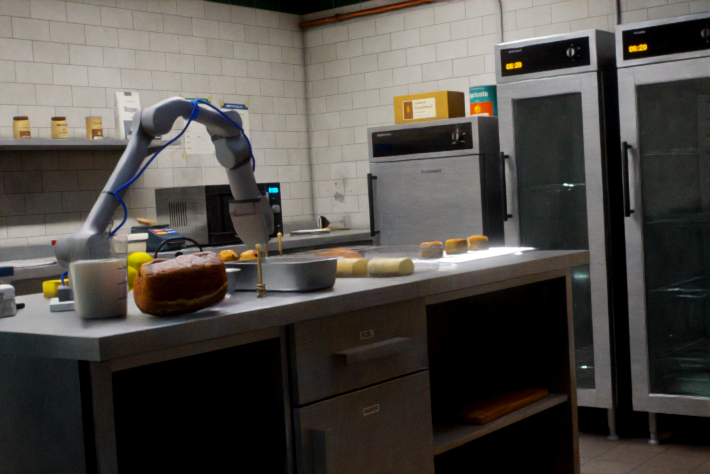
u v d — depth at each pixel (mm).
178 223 4843
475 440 3196
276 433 2032
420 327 2341
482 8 5319
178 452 2223
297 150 6054
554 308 2987
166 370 2228
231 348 2094
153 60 5201
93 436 1666
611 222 4210
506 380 3108
